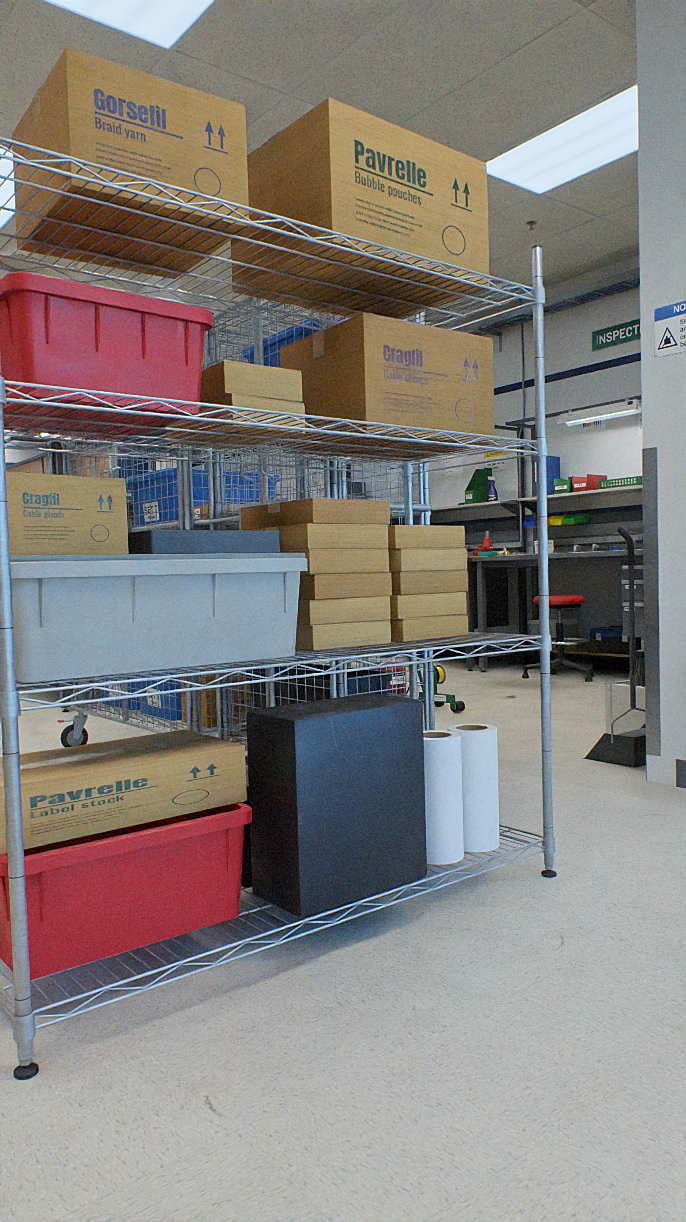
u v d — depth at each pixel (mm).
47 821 1559
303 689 2867
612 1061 1394
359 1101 1308
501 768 3467
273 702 2862
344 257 1920
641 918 1955
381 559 2092
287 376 1933
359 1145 1208
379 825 1874
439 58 3802
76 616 1549
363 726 1841
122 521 1686
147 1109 1304
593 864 2318
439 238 2031
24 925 1392
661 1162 1155
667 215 3019
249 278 2073
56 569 1506
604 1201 1087
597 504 6668
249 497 3705
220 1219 1076
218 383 1860
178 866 1682
